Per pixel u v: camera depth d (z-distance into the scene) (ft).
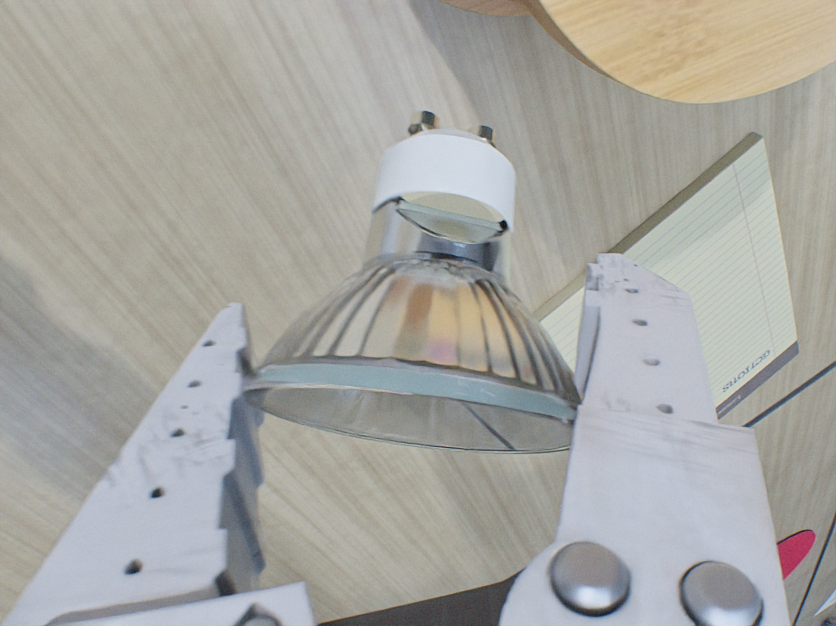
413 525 1.203
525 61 0.734
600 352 0.281
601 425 0.197
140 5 0.548
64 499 0.836
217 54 0.600
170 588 0.191
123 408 0.791
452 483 1.172
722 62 0.428
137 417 0.808
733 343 1.248
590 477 0.181
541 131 0.801
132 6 0.546
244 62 0.614
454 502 1.212
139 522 0.215
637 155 0.888
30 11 0.515
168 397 0.276
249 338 0.352
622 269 0.353
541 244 0.913
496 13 0.656
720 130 0.924
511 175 0.320
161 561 0.200
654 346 0.285
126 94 0.587
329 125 0.687
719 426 0.194
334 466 1.014
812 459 1.926
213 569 0.197
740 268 1.108
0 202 0.594
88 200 0.629
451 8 0.664
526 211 0.867
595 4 0.365
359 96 0.682
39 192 0.605
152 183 0.647
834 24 0.449
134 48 0.567
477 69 0.717
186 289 0.732
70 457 0.801
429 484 1.145
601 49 0.385
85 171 0.612
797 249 1.193
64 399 0.749
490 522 1.311
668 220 0.957
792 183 1.069
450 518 1.240
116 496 0.226
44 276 0.655
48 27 0.528
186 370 0.294
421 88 0.704
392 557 1.241
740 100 0.906
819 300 1.347
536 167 0.830
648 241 0.966
